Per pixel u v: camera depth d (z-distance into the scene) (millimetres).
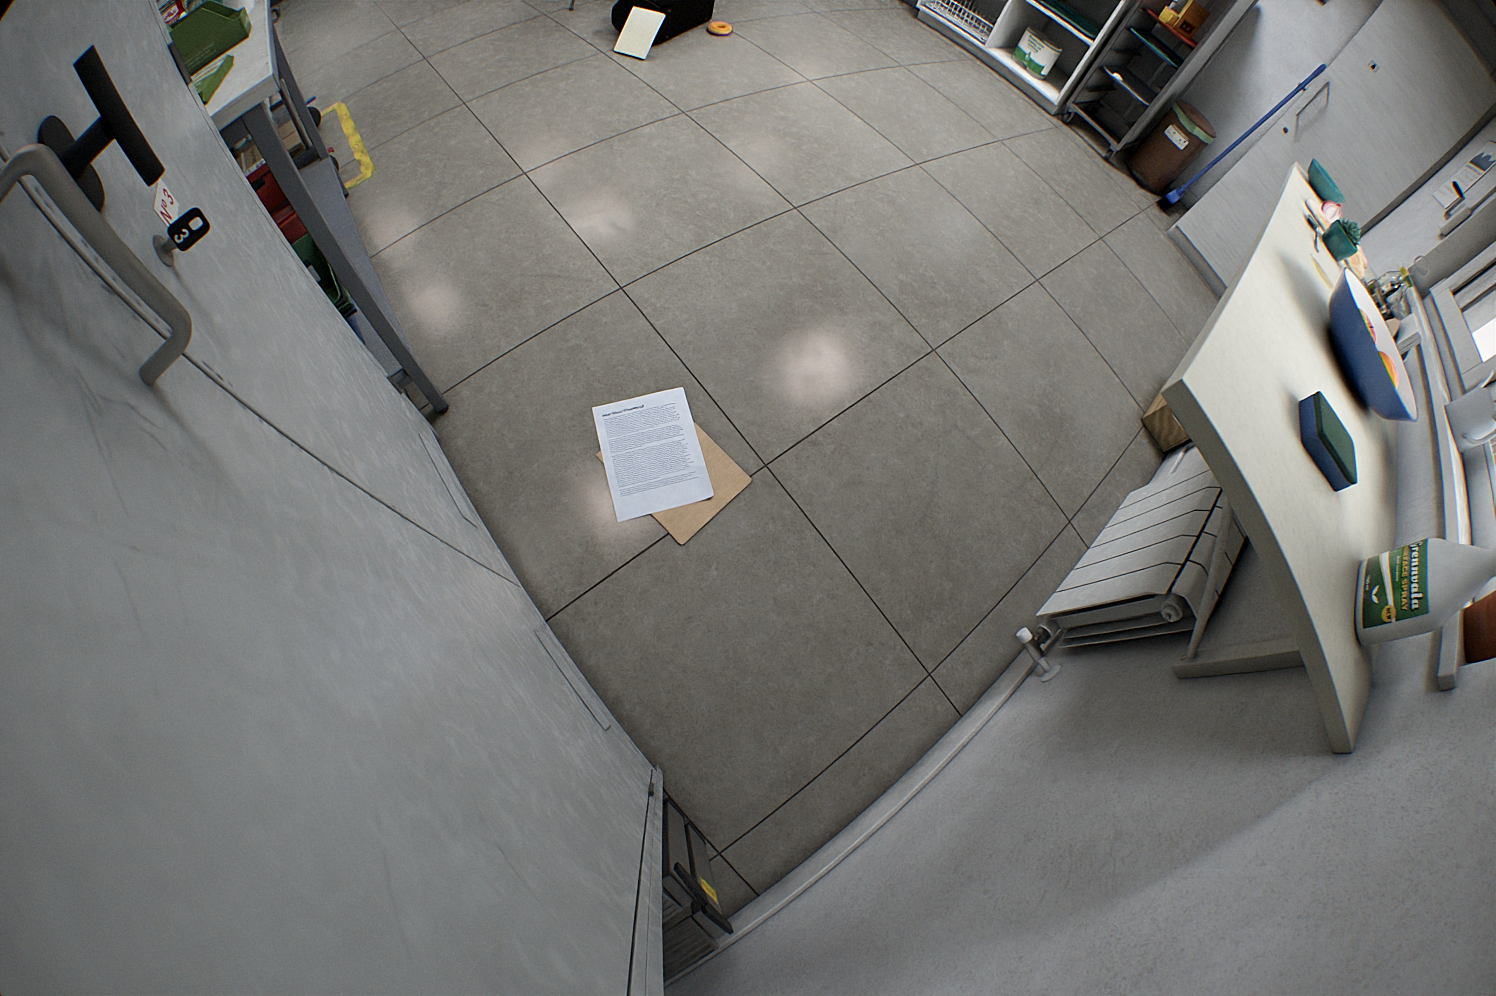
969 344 1434
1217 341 359
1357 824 210
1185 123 1589
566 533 1115
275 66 326
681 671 1074
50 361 66
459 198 1326
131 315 127
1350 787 247
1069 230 1718
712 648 1097
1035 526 1302
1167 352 1630
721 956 817
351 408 496
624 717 1029
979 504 1291
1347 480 331
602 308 1281
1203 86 1538
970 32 2007
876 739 1092
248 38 326
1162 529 864
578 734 607
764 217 1450
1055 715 866
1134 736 636
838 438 1277
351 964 91
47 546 57
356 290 694
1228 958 228
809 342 1343
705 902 555
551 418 1181
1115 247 1759
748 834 996
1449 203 413
